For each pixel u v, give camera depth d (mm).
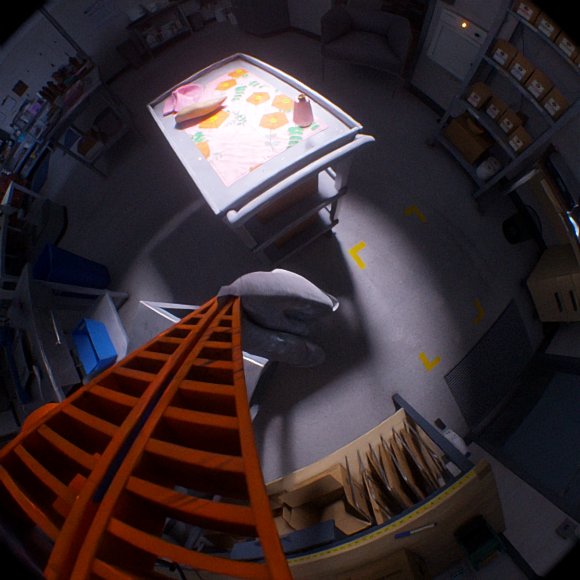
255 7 1115
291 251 1187
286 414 1304
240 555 498
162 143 1586
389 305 1303
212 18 1846
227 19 1889
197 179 527
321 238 1374
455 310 1254
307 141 537
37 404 525
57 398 507
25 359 512
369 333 1301
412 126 1384
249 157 547
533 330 1148
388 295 1308
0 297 524
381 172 1375
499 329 1191
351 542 404
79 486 111
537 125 568
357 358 1295
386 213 1349
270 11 1237
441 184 1327
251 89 578
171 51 1870
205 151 564
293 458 1272
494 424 1083
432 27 601
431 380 1233
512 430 882
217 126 571
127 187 1579
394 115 1406
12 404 1683
